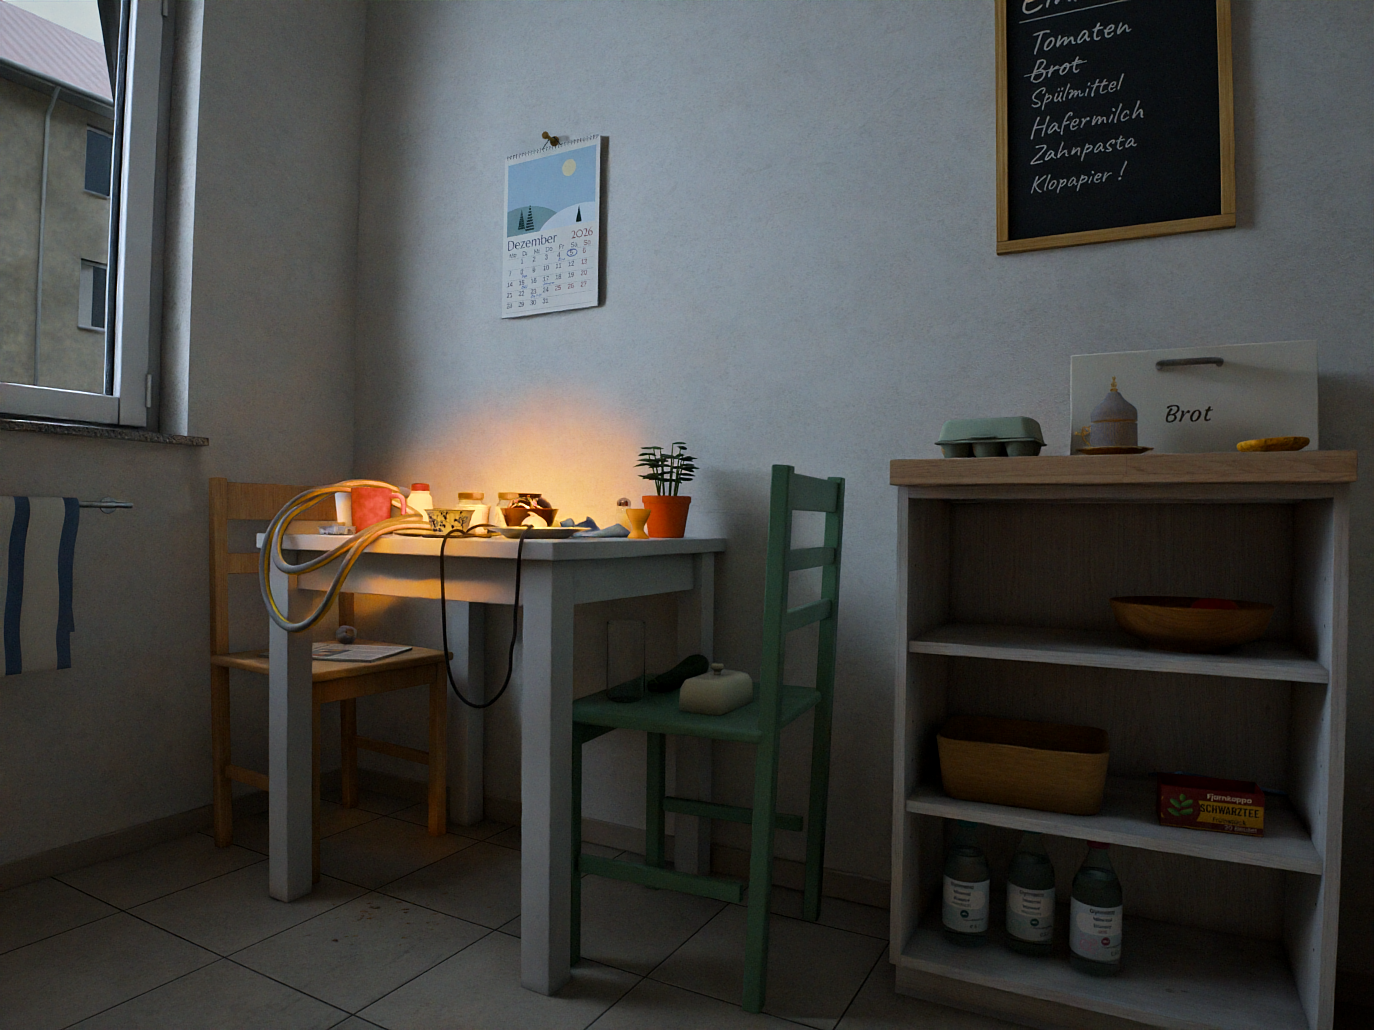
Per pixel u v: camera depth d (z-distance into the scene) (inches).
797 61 71.96
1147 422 50.07
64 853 70.03
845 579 69.50
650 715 56.07
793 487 52.72
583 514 81.95
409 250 93.60
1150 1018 46.25
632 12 80.02
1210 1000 47.32
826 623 64.72
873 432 68.53
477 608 85.38
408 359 93.41
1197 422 48.81
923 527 56.88
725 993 54.62
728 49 75.11
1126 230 59.25
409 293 93.49
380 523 61.22
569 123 83.37
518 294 85.36
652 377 78.45
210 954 57.77
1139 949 53.44
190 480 80.51
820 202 70.87
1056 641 53.74
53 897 65.37
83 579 72.05
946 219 65.91
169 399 81.67
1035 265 62.76
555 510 71.00
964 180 65.27
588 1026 50.70
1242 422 47.72
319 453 93.45
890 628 67.68
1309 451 41.62
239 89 84.09
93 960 56.20
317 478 93.26
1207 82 57.09
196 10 80.98
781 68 72.66
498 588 57.08
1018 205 63.04
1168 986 48.93
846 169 69.81
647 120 79.06
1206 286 57.41
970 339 64.97
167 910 64.10
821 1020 51.62
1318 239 54.28
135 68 78.56
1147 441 50.06
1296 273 54.88
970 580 63.95
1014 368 63.42
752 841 52.39
